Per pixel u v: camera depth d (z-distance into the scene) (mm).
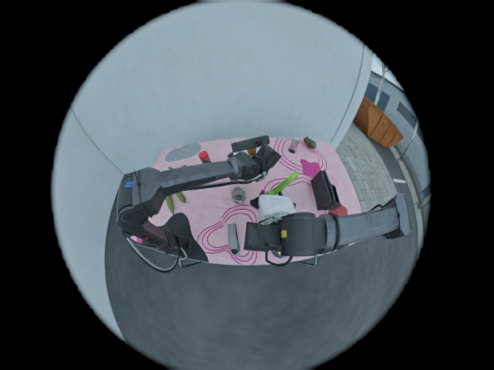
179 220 513
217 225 493
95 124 488
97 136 688
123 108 615
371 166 1432
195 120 1060
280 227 175
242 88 770
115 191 1535
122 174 1750
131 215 118
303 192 538
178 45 280
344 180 549
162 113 892
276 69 570
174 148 801
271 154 283
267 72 610
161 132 1122
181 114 962
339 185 536
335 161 627
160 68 430
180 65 478
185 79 622
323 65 389
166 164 718
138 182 132
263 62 525
